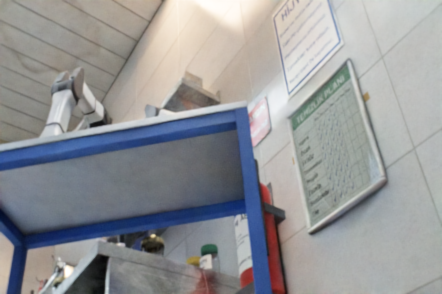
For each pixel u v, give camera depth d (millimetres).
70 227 1358
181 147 1128
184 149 1135
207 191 1284
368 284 1257
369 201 1325
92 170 1163
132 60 3552
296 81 1747
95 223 1354
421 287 1129
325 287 1381
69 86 1472
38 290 3439
